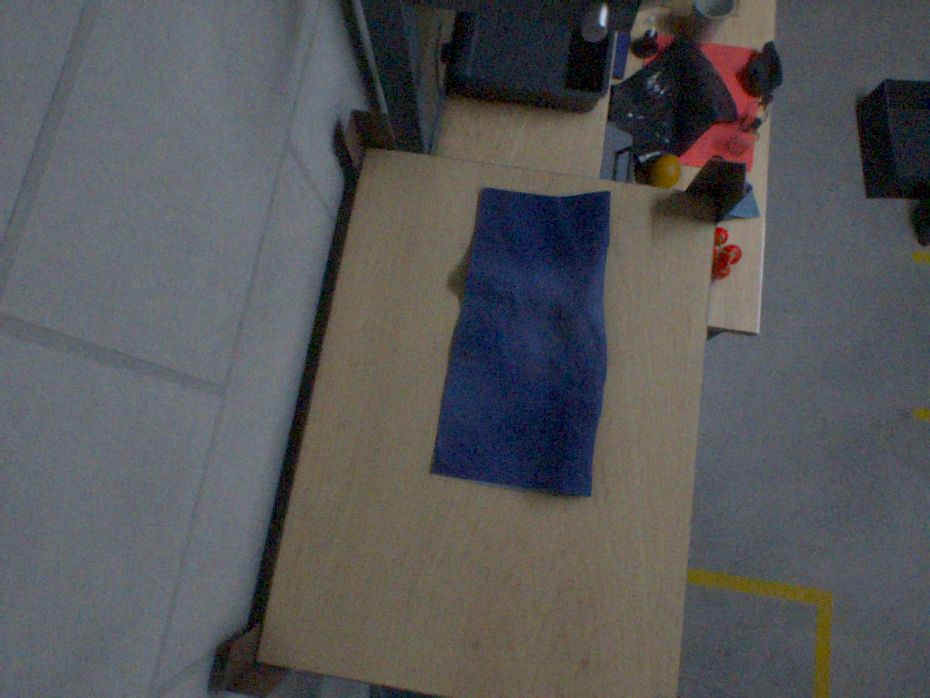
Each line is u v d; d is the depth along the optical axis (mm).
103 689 313
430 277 572
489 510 525
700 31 1236
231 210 374
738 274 1175
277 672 491
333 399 548
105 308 268
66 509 263
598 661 498
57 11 216
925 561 1903
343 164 595
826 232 2144
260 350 456
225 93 344
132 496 313
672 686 494
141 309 296
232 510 449
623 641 501
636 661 498
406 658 501
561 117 800
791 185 2185
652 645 500
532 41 823
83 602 285
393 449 538
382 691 1485
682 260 572
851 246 2132
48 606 260
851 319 2075
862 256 2124
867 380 2029
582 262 554
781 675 1838
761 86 1226
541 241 575
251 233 408
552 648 501
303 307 541
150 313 304
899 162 2197
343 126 576
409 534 522
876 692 1824
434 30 984
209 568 424
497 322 558
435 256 576
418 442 539
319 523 525
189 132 314
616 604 508
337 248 620
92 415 271
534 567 515
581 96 751
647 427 539
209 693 459
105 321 270
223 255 373
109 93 250
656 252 574
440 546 519
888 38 2312
